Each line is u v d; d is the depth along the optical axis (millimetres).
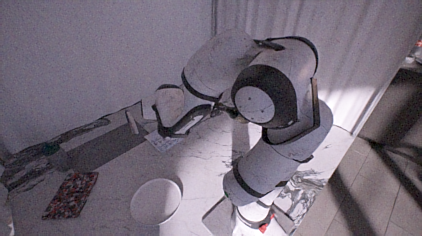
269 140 404
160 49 1440
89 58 1135
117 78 1301
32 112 1053
